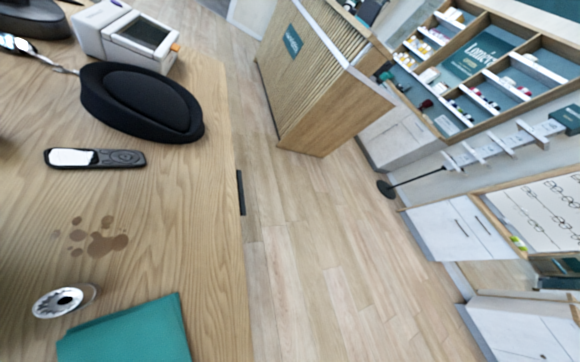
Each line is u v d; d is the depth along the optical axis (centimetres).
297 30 154.2
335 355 94.1
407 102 226.9
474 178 201.1
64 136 23.7
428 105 232.1
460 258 176.3
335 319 105.1
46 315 13.3
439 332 146.5
